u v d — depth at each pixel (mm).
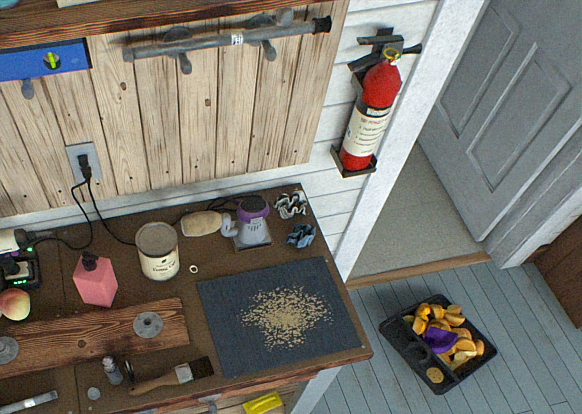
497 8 2034
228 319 1249
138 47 918
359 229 1751
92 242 1363
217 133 1202
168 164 1254
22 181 1193
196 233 1259
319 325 1241
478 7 1066
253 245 1337
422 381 2118
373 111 1156
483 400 2079
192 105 1113
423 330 2159
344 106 1244
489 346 2176
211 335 1234
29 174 1179
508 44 2014
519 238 2201
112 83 1019
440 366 2035
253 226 1288
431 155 2649
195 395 1173
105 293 1204
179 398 1167
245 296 1280
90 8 754
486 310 2274
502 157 2159
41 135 1091
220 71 1052
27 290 1294
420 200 2569
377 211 1676
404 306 2285
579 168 1842
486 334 2218
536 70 1902
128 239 1367
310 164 1407
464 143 2377
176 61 1011
